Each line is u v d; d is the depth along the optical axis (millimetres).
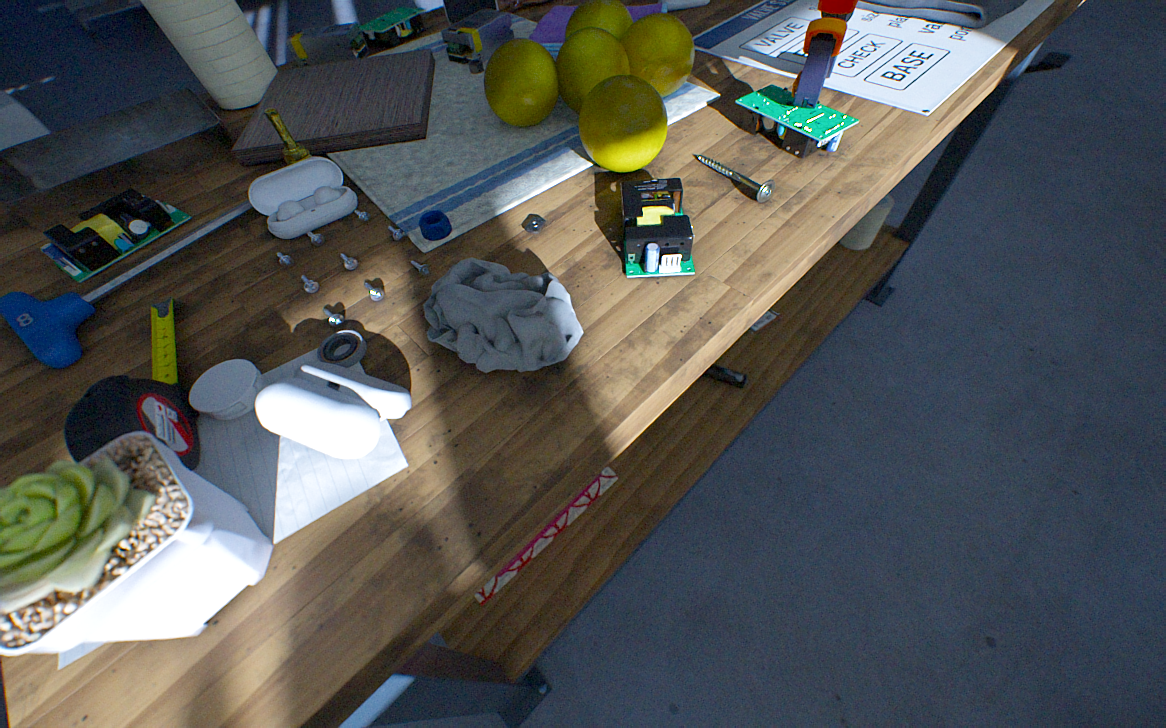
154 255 388
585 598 799
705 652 922
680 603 976
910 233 1249
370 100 517
